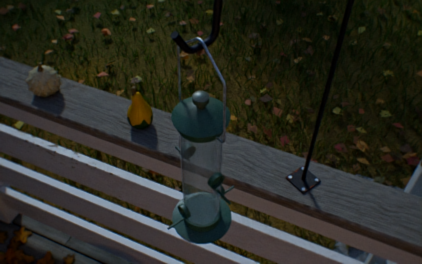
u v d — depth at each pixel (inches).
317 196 40.74
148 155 44.99
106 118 46.99
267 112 130.84
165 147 44.41
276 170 42.69
